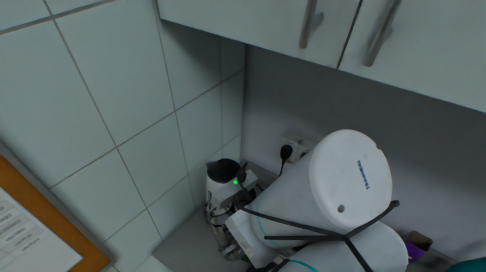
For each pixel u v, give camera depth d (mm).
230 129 794
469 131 495
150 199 664
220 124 734
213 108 668
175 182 713
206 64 563
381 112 565
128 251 712
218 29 366
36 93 343
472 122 482
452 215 634
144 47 428
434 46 245
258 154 902
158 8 402
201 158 752
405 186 654
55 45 331
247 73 698
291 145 737
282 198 231
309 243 274
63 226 481
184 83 542
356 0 255
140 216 670
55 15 316
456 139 517
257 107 759
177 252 803
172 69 498
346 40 286
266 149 860
